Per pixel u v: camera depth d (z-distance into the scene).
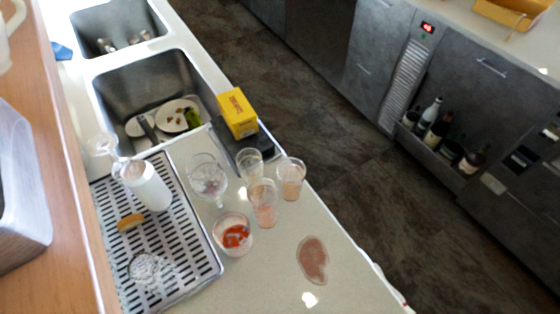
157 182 0.653
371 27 1.672
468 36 1.196
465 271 1.578
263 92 2.418
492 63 1.192
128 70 1.116
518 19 1.153
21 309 0.180
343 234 0.702
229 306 0.616
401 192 1.861
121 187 0.768
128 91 1.173
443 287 1.534
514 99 1.181
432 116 1.516
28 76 0.309
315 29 2.158
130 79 1.144
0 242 0.170
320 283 0.639
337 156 2.031
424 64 1.476
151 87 1.217
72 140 0.281
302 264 0.662
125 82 1.142
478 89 1.292
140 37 1.567
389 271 1.585
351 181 1.914
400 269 1.590
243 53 2.729
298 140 2.119
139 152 1.161
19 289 0.186
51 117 0.274
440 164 1.572
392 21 1.526
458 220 1.746
